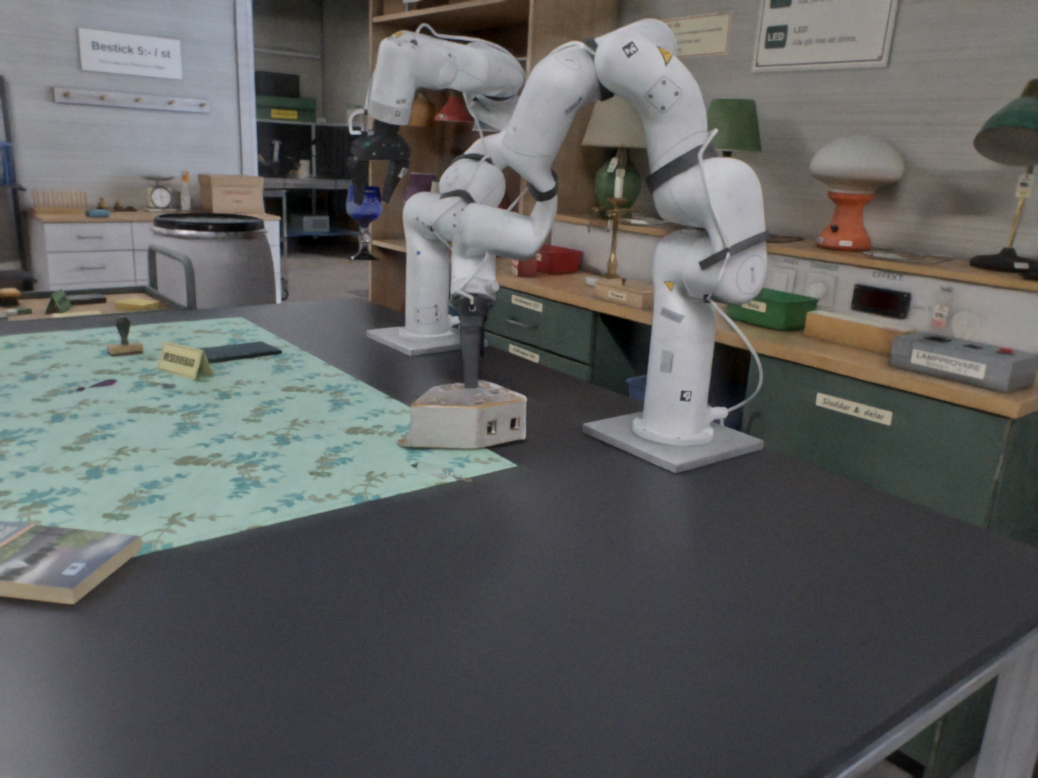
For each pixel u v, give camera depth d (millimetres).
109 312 2163
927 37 2153
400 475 1105
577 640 756
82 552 832
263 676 684
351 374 1569
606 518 1011
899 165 2109
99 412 1287
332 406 1374
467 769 594
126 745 601
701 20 2681
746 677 716
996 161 1871
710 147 1104
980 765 1029
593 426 1298
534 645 745
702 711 669
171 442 1179
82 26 4199
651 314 2169
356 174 1507
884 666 744
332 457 1155
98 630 735
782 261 2244
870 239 2214
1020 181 1941
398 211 3820
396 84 1438
